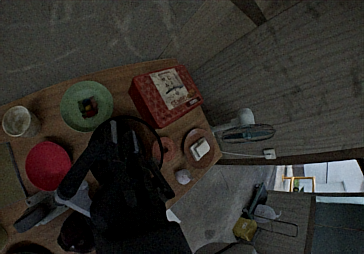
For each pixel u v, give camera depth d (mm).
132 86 330
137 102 356
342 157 427
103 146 105
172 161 432
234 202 1474
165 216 108
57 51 176
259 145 860
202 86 1010
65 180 52
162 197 134
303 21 353
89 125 277
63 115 223
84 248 123
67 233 120
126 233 61
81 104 255
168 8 247
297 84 523
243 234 1192
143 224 80
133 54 389
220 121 1038
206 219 1132
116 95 352
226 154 1146
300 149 634
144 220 85
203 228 1083
